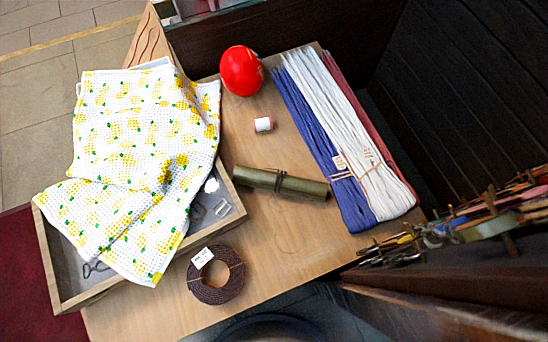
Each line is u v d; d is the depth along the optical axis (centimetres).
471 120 68.4
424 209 91.7
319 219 54.9
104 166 50.6
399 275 24.0
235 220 48.8
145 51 71.7
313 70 61.0
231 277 48.3
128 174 50.1
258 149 60.8
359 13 72.3
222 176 51.7
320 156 56.8
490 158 67.3
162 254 46.3
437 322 16.0
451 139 76.9
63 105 109.1
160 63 63.8
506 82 57.0
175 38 57.7
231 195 50.3
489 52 58.0
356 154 53.7
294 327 72.1
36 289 83.8
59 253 49.7
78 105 58.1
